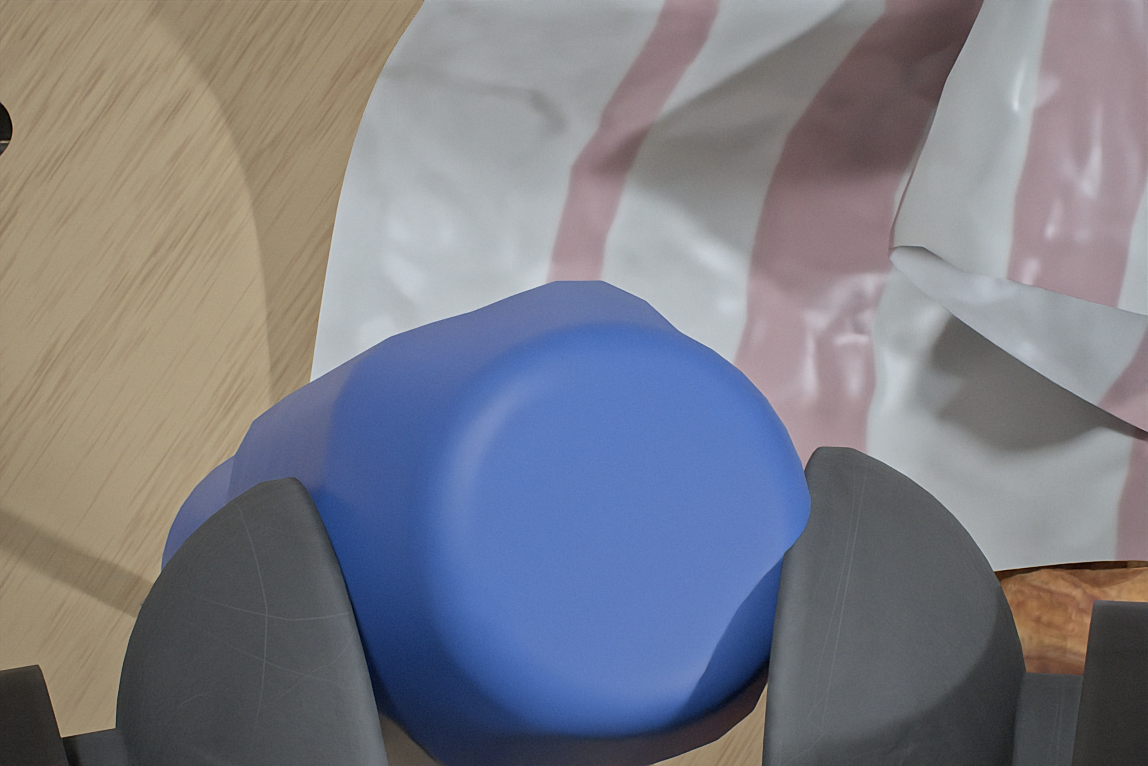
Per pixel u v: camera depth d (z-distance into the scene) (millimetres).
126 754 189
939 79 359
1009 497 356
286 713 178
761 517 182
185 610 186
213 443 366
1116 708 179
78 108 367
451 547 178
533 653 178
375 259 363
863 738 178
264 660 180
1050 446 357
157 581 193
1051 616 347
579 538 179
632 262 369
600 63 344
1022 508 355
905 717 179
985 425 363
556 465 179
